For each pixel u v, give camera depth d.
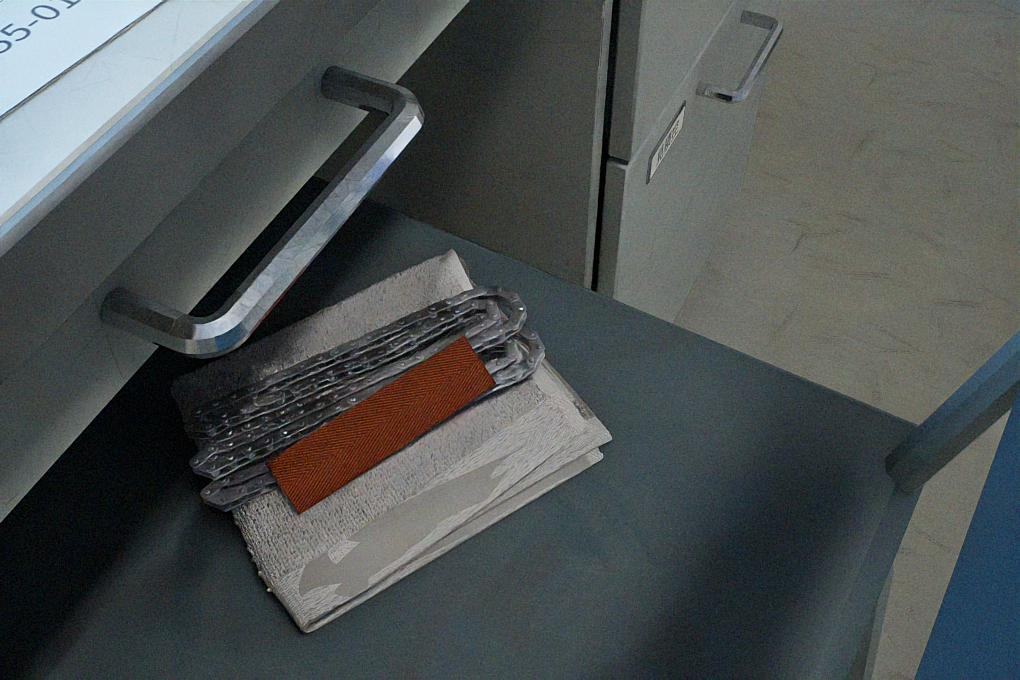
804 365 1.110
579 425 0.494
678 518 0.473
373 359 0.489
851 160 1.307
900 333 1.136
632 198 0.739
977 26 1.479
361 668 0.431
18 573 0.457
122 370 0.289
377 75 0.360
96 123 0.229
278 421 0.470
